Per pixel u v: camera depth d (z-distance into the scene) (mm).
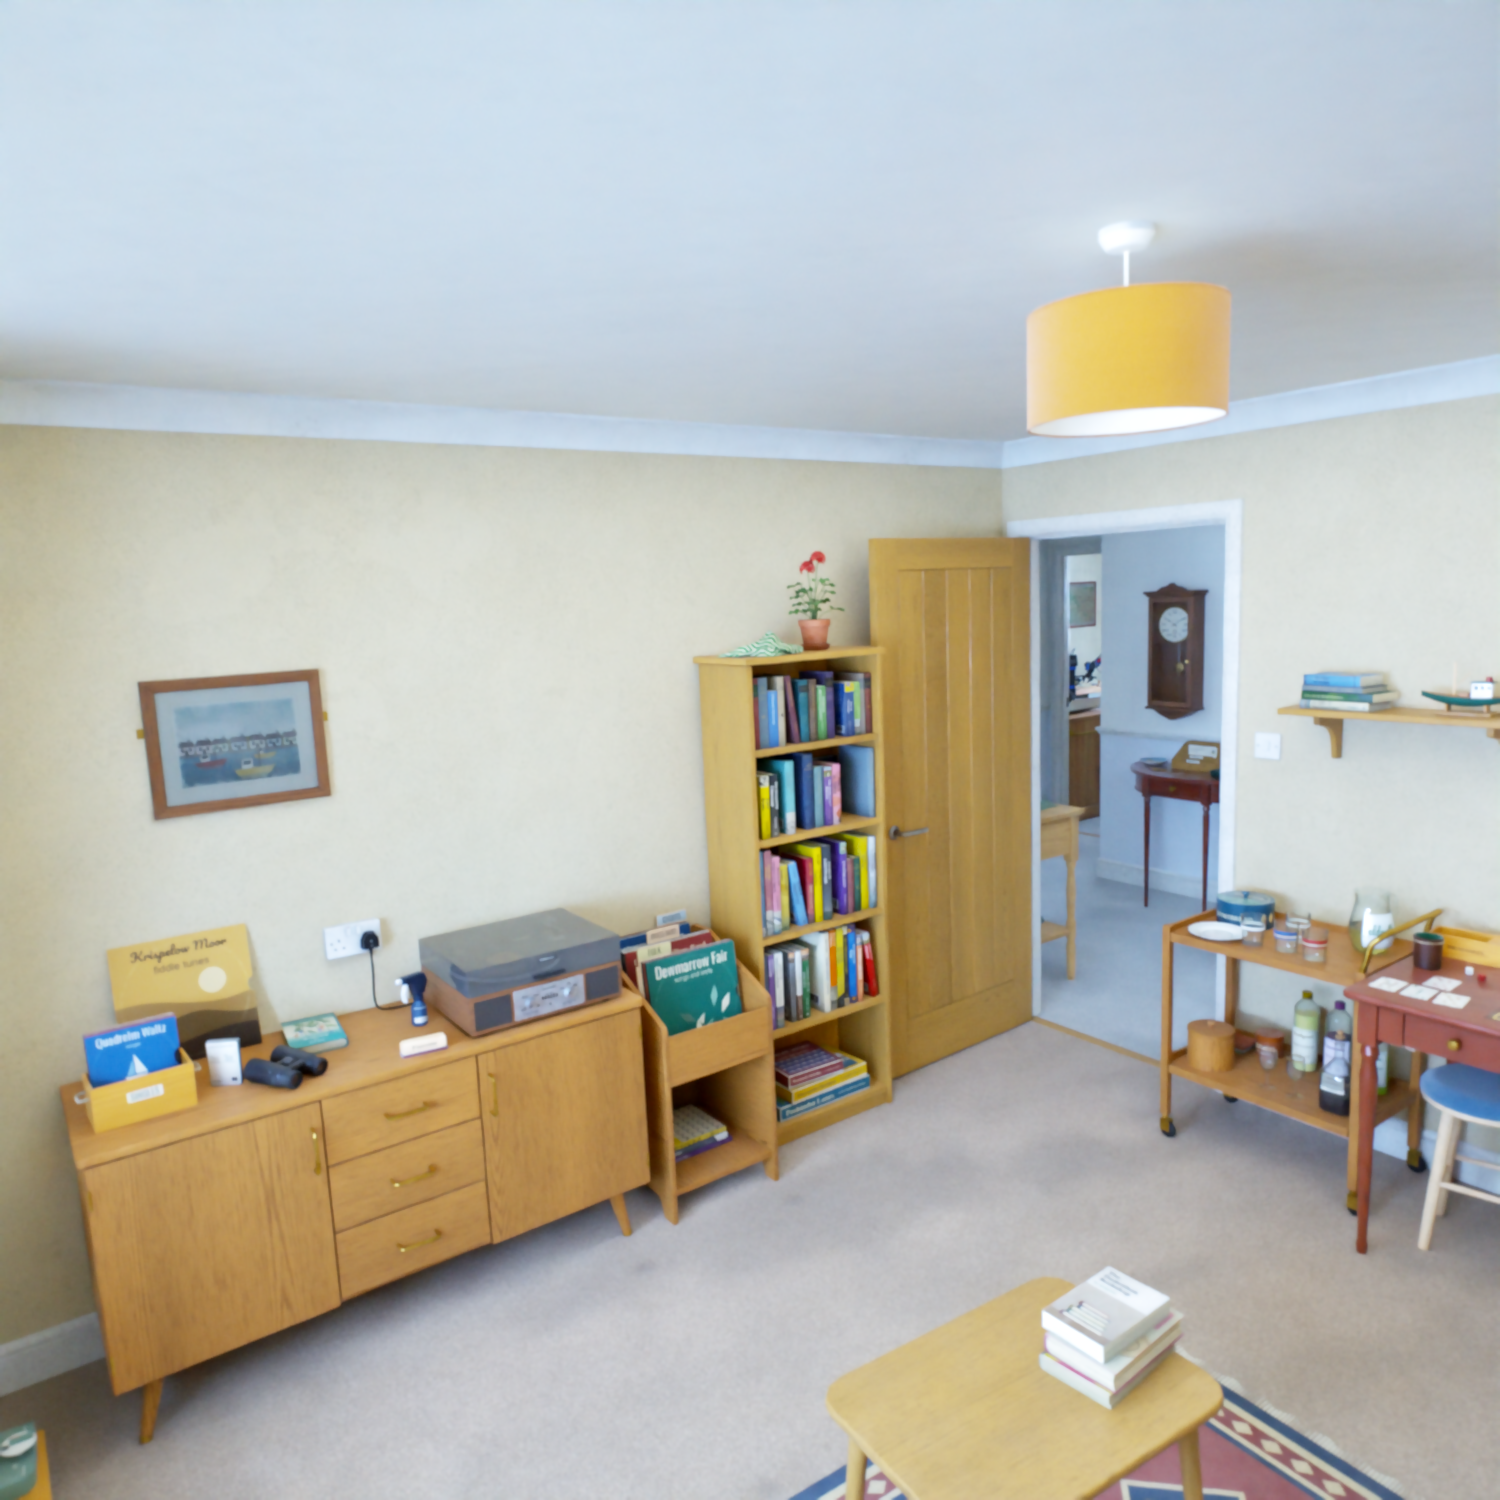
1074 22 1049
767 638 3470
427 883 3096
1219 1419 2350
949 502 4162
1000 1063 4143
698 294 1940
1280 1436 2297
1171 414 1815
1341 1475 2191
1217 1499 2147
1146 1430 1781
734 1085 3506
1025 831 4384
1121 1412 1822
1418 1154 3269
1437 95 1248
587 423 3187
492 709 3161
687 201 1480
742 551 3623
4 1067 2540
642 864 3509
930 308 2109
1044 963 5203
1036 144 1338
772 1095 3342
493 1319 2788
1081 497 4028
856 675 3641
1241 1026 3755
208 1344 2427
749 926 3475
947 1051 4209
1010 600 4202
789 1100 3632
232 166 1299
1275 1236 2993
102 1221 2280
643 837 3501
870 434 3787
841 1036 4030
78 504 2523
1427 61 1162
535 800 3268
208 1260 2411
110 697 2596
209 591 2700
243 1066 2669
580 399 2904
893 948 3971
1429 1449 2251
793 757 3572
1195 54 1124
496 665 3156
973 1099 3864
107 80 1079
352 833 2960
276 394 2662
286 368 2384
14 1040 2547
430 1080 2675
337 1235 2575
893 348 2449
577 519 3263
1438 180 1525
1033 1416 1822
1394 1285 2768
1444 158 1443
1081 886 6476
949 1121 3713
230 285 1767
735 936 3549
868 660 3666
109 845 2624
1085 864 6970
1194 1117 3667
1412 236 1781
